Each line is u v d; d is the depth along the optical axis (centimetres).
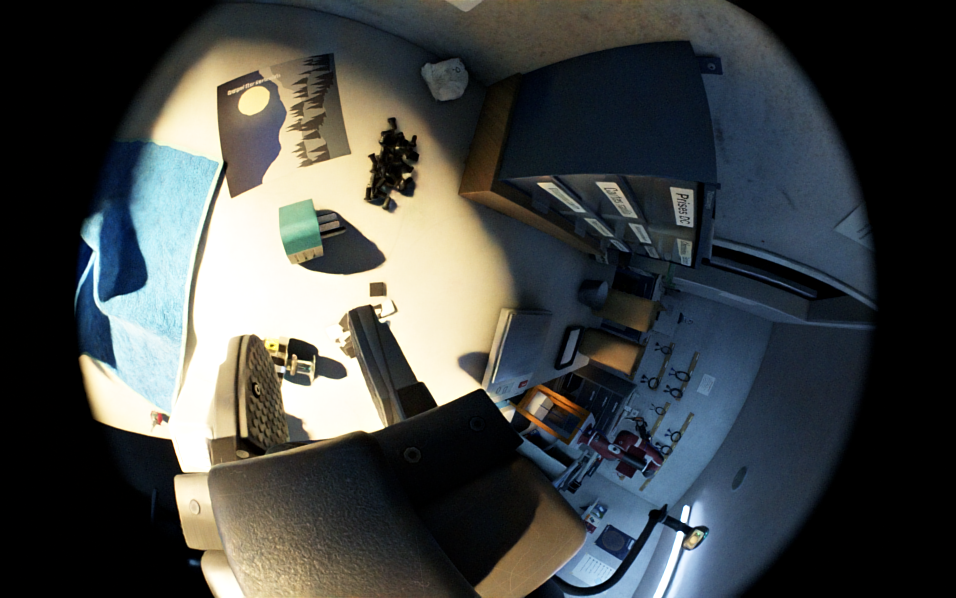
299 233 13.5
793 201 12.1
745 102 7.5
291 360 17.5
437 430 5.1
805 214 11.3
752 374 124.6
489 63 18.9
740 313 143.4
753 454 67.6
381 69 15.4
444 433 5.1
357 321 8.2
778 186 13.0
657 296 163.1
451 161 24.1
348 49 12.4
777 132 6.8
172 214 7.6
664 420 192.5
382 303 23.6
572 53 14.3
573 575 98.6
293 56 9.6
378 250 22.1
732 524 39.9
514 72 19.8
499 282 34.1
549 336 48.1
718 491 84.1
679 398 183.4
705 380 165.6
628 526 145.4
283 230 12.7
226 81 6.5
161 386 8.0
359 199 19.4
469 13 11.4
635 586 69.0
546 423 256.0
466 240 28.5
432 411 5.5
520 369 39.9
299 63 10.3
